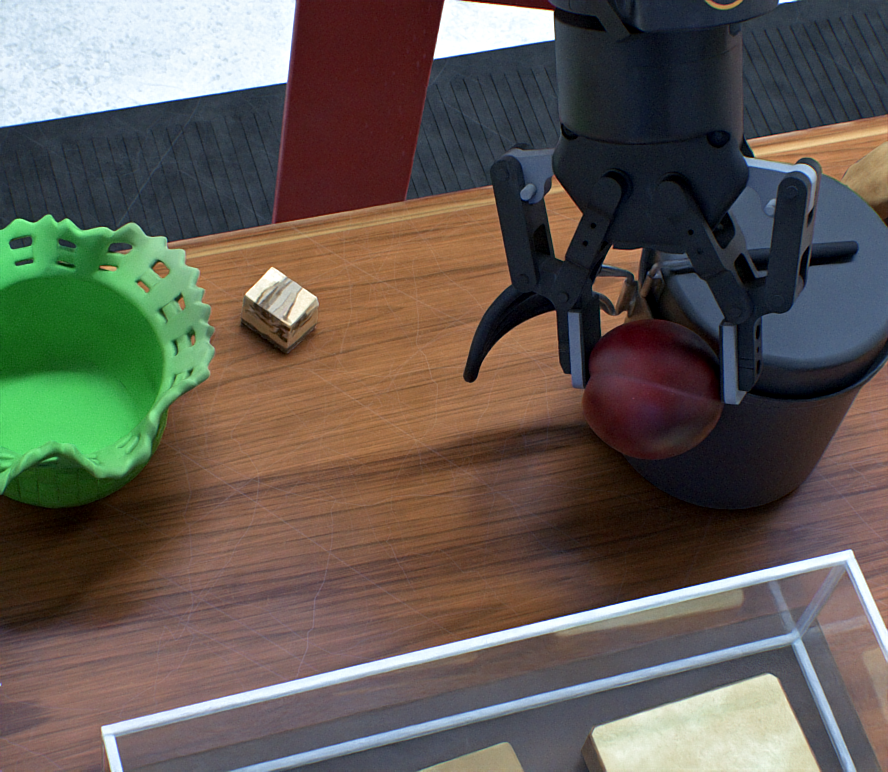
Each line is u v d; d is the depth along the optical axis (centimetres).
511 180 89.5
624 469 105.4
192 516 100.8
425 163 228.3
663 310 95.7
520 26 240.6
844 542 104.9
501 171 89.3
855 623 102.7
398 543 101.6
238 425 103.7
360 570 100.6
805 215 85.3
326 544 101.0
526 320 100.5
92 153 223.2
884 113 240.8
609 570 102.4
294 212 167.4
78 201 219.7
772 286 86.9
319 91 154.6
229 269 108.2
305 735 90.3
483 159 229.7
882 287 95.9
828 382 94.8
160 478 101.6
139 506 100.7
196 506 101.1
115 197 220.6
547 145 231.9
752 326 88.5
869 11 248.5
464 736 95.1
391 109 156.1
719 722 94.9
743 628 99.7
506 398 106.5
